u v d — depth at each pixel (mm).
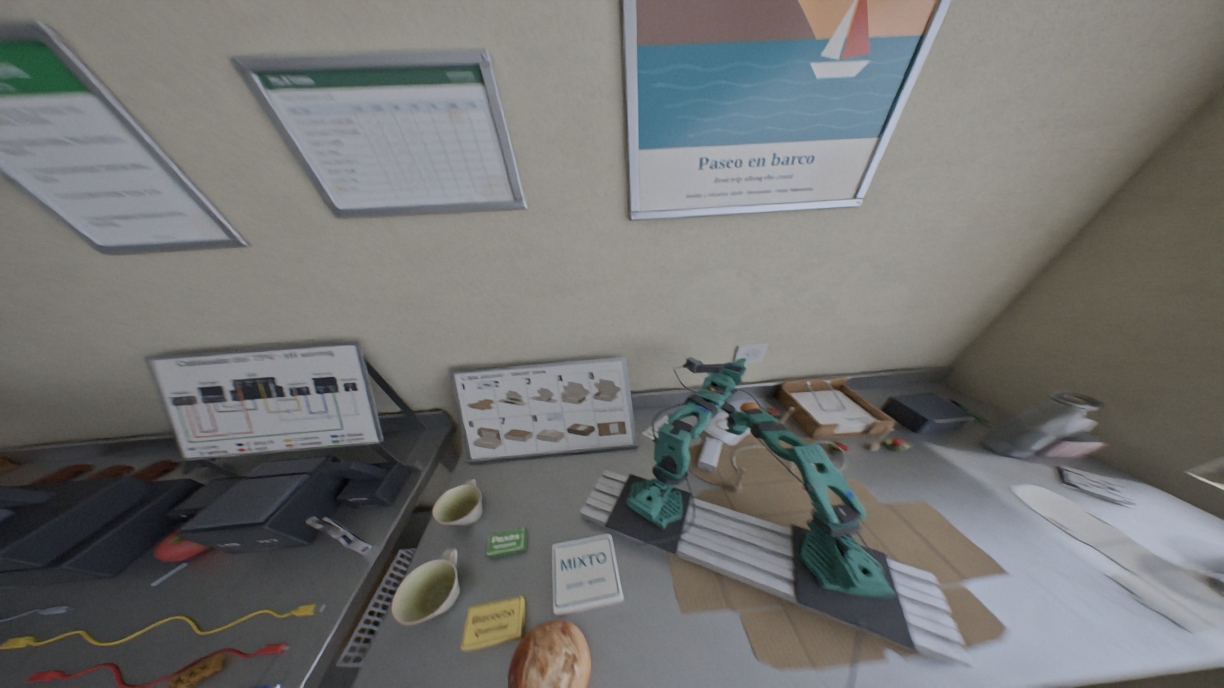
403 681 408
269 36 379
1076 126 526
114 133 423
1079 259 673
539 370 744
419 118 440
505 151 471
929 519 566
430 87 419
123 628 480
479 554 554
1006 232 653
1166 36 455
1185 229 550
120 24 363
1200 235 538
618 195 537
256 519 519
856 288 719
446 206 516
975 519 563
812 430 761
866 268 684
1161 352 591
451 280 618
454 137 459
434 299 643
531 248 588
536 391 749
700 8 391
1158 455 611
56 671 433
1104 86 491
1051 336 732
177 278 568
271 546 570
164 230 509
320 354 649
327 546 582
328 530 539
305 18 372
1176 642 402
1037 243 679
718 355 831
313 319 650
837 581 440
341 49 392
